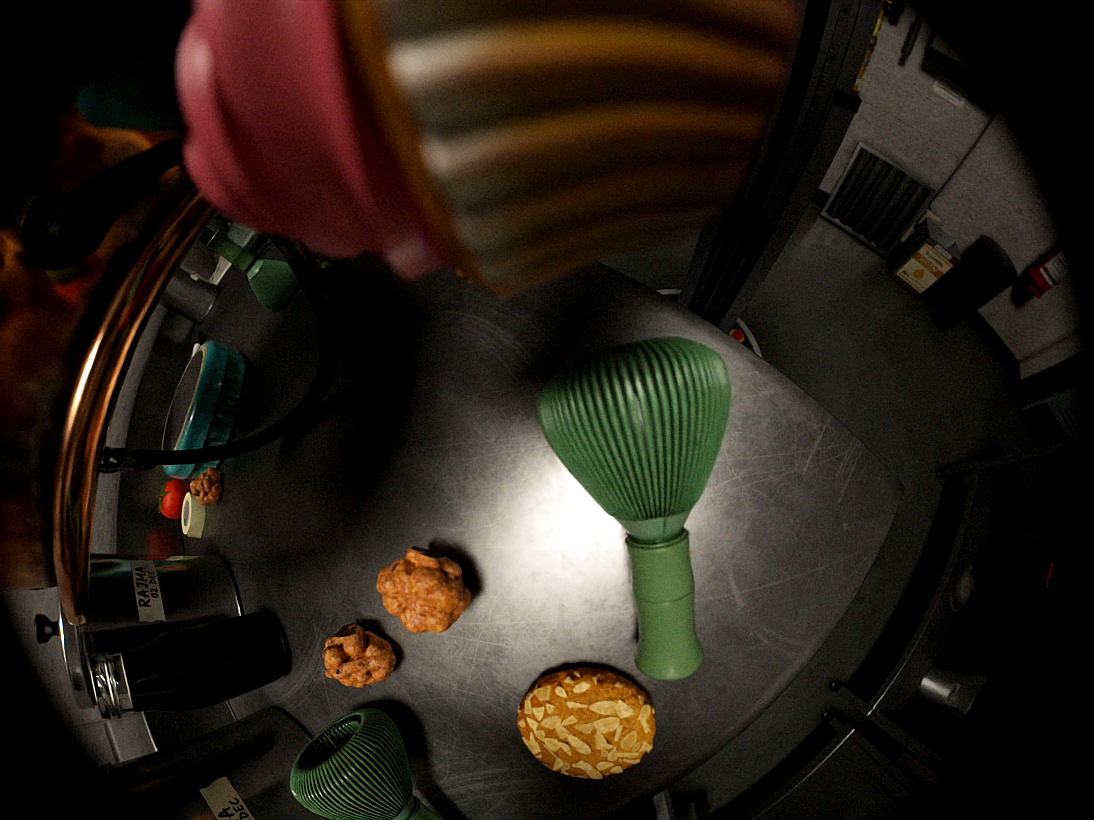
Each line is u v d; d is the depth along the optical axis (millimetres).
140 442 224
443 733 96
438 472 144
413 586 94
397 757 76
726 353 123
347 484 158
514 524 126
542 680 92
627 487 72
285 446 187
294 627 136
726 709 72
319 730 106
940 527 441
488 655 108
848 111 109
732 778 417
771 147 223
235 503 192
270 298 249
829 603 74
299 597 142
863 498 82
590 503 120
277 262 245
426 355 171
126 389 243
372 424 166
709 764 474
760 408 111
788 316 901
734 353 122
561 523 121
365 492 152
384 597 100
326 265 241
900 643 376
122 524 142
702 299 677
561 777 77
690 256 1103
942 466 499
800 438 101
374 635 116
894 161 458
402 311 191
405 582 98
